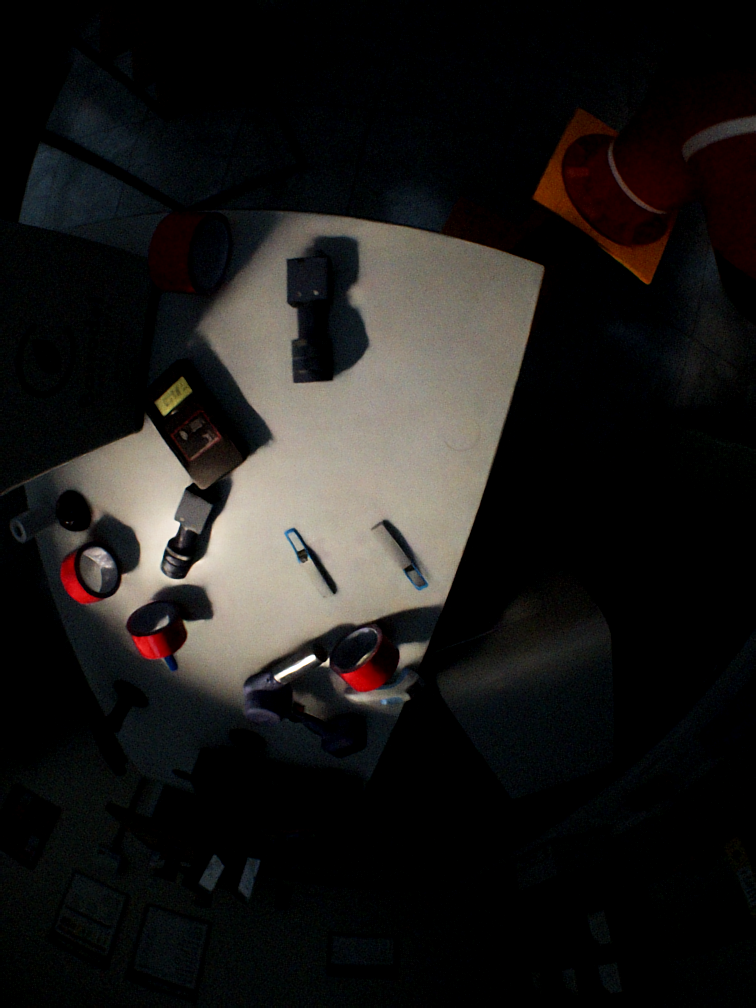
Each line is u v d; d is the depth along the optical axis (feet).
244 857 3.185
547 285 3.485
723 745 2.377
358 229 1.052
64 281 0.648
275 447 1.418
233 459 1.338
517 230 2.330
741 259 0.505
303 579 1.691
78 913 2.857
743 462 2.630
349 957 3.897
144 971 2.377
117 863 4.257
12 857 3.048
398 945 4.273
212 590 1.738
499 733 2.503
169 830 2.604
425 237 1.062
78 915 2.815
